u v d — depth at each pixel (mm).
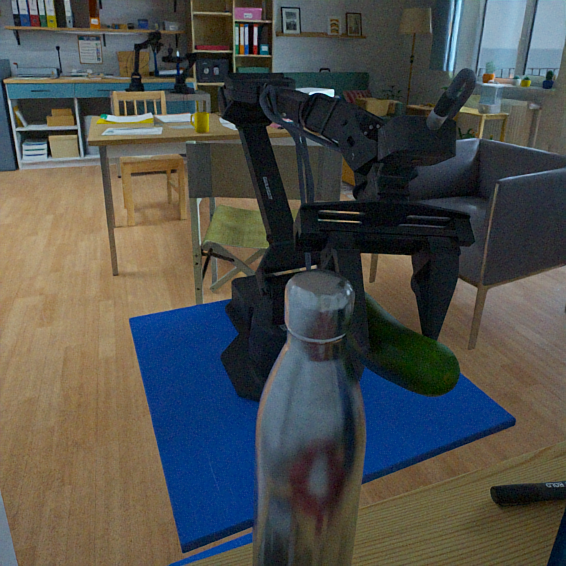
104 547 1156
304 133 562
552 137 4220
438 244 390
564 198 1903
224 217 2124
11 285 2406
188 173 1703
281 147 1680
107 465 1382
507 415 611
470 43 5276
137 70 4371
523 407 1636
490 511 481
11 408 1592
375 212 396
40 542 1165
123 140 2283
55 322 2091
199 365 697
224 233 1950
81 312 2173
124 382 1725
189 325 796
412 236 396
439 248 388
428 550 442
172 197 3862
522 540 453
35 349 1903
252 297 781
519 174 2209
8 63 4749
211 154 1693
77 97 4608
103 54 5078
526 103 4295
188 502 486
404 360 329
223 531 459
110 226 2438
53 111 4642
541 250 1938
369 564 429
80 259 2712
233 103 715
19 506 1255
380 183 388
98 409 1595
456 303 2306
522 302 2326
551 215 1894
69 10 4590
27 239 2979
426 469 1387
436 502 490
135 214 3456
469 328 2099
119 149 2339
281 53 5707
